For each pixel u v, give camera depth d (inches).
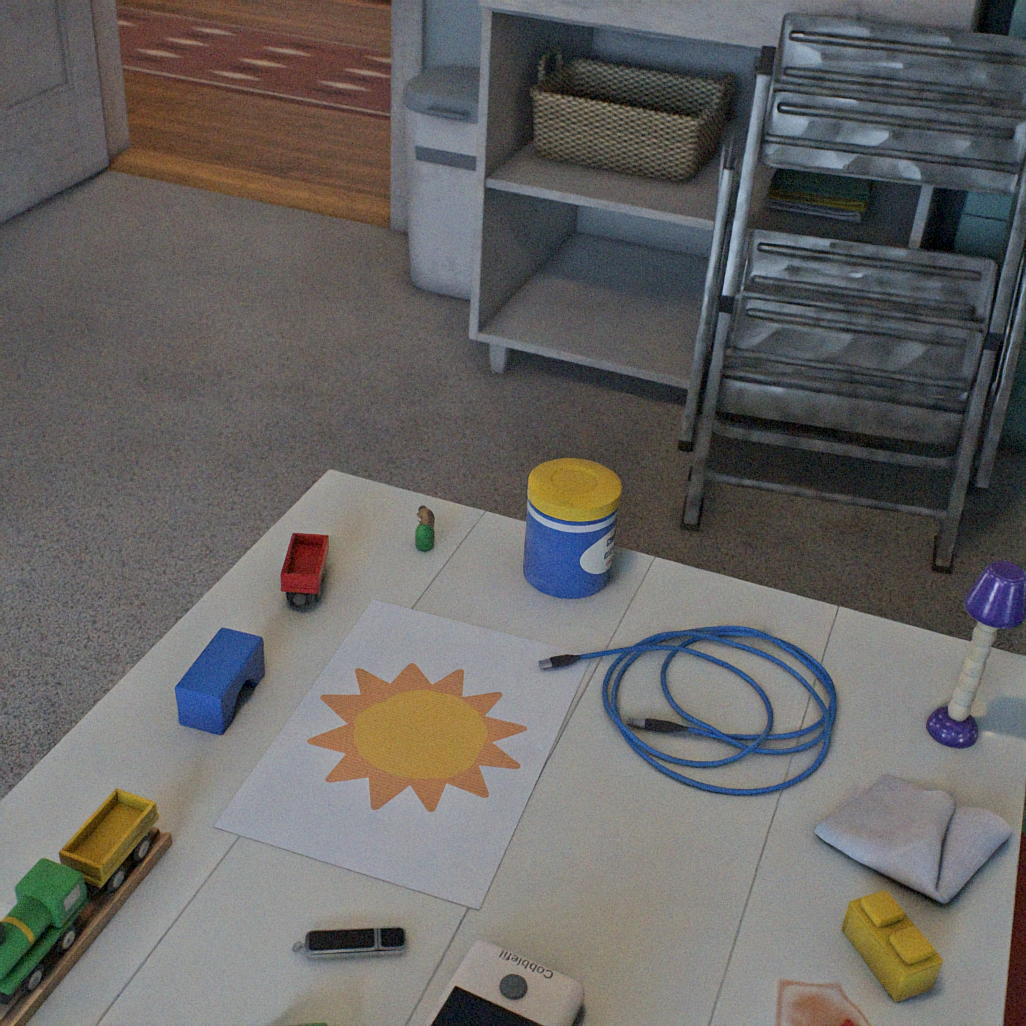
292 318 111.91
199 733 41.93
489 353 108.41
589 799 40.42
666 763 41.88
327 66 173.49
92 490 88.87
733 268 82.57
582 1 86.22
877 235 90.65
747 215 81.55
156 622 77.75
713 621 48.02
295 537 48.53
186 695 41.40
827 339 84.60
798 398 86.68
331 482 54.38
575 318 105.73
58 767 40.41
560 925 36.46
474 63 118.17
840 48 79.91
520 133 100.87
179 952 35.10
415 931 36.04
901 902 37.73
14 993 33.33
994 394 82.01
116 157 141.44
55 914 33.48
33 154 126.78
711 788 40.85
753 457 96.82
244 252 122.80
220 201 132.97
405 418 98.95
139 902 36.38
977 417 83.11
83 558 82.55
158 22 187.29
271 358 105.76
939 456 87.17
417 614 47.42
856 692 45.17
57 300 112.48
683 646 46.56
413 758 41.44
